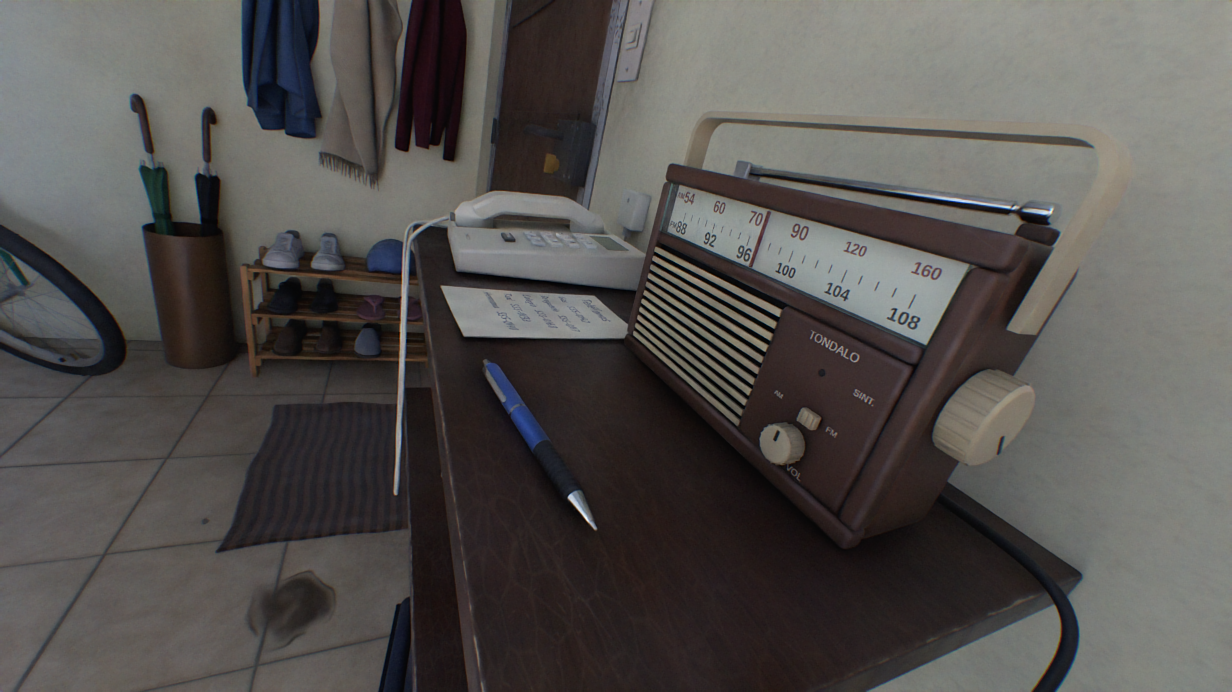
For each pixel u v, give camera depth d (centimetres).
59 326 160.5
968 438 16.4
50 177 143.9
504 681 12.3
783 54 41.3
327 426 149.6
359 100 157.7
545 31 108.5
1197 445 19.6
